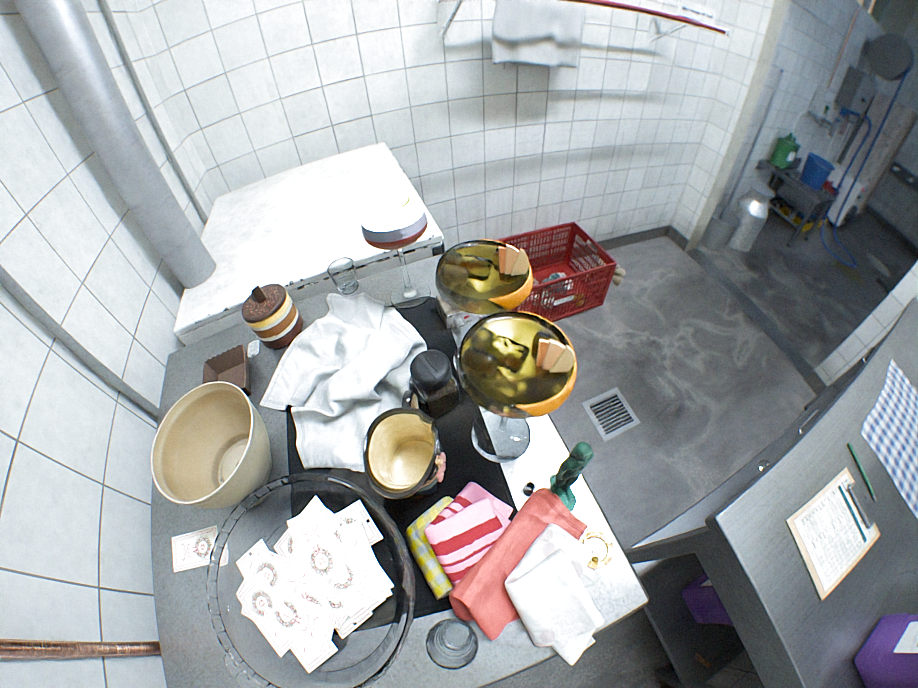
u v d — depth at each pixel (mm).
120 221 479
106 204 434
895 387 559
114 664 200
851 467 469
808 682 272
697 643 753
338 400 439
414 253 715
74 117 319
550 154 1483
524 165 1487
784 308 1877
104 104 314
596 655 947
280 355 534
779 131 1803
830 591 346
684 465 1344
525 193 1617
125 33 423
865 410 537
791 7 989
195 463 383
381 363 458
